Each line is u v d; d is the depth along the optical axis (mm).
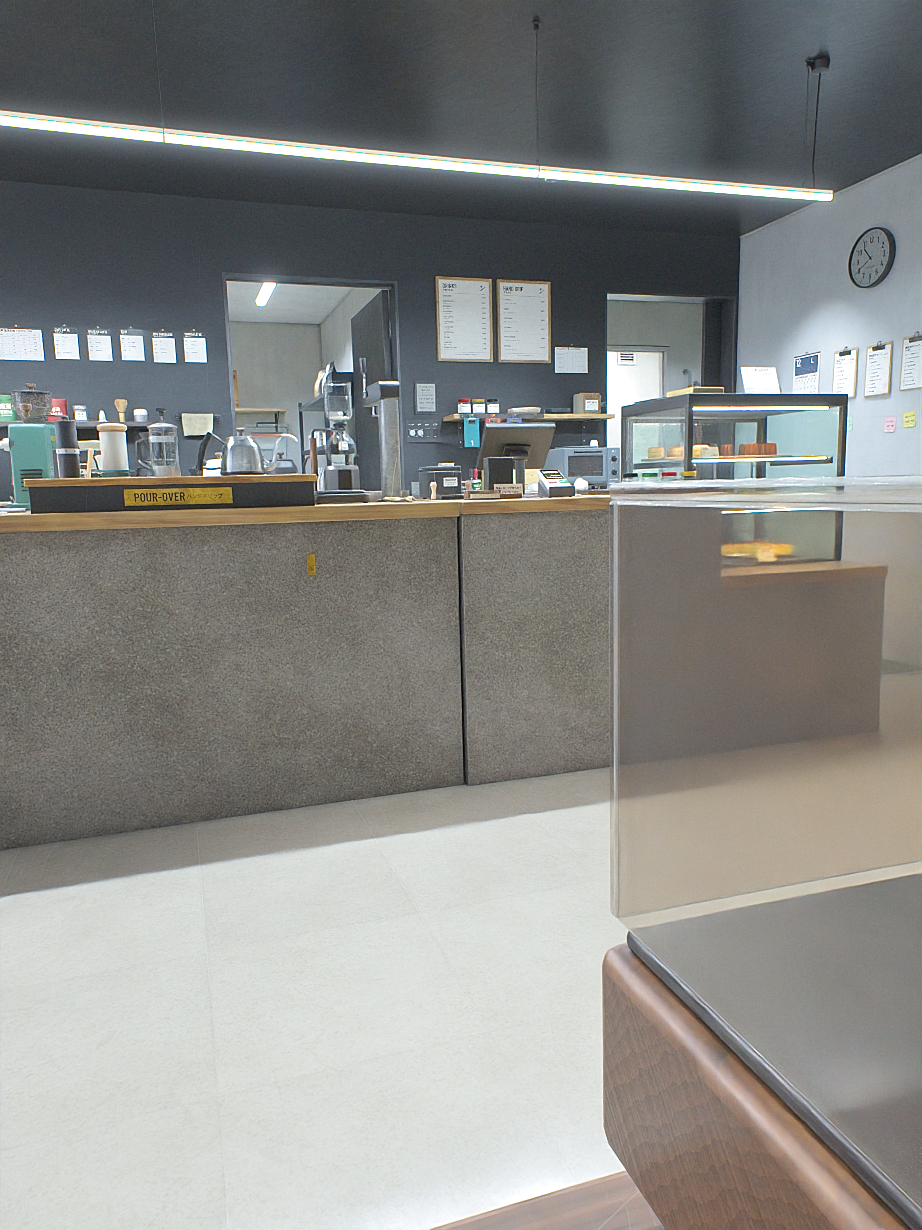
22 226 4216
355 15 2781
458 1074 1437
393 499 2719
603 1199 187
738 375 5520
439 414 4969
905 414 4315
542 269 5048
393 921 1939
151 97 3322
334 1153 1278
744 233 5353
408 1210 1176
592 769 2920
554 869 2176
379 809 2609
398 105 3428
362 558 2601
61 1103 1402
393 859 2259
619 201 4664
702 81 3305
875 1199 107
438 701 2736
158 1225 1167
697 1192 138
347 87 3267
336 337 7233
